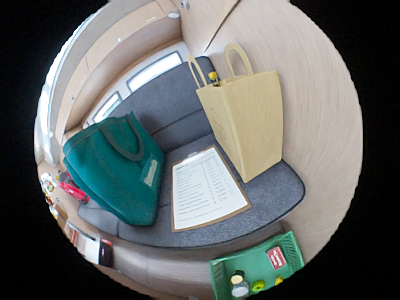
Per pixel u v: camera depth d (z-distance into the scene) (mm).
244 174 235
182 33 534
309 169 135
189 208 244
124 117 298
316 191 103
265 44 115
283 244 169
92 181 123
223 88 135
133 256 302
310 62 52
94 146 157
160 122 548
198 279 159
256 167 239
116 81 716
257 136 192
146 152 381
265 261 148
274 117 177
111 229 210
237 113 158
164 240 175
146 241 176
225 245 349
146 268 216
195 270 228
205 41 331
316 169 110
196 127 584
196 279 160
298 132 157
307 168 143
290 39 55
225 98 143
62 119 349
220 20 148
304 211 137
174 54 698
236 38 177
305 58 56
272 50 112
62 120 353
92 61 277
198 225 192
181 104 519
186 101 516
